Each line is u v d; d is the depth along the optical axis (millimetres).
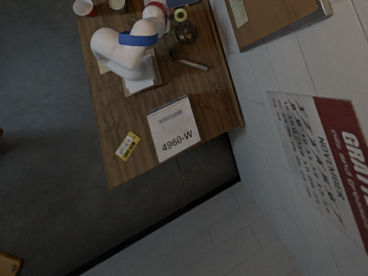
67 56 1798
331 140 521
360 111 419
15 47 1725
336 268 655
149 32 807
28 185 1560
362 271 536
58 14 1851
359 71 399
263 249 1122
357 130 433
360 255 528
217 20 1288
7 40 1723
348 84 432
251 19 752
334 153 522
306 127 615
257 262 1066
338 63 444
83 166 1661
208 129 1246
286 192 896
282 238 1104
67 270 1510
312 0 439
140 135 1157
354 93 423
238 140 1540
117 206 1657
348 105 440
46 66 1747
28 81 1696
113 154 1109
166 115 997
